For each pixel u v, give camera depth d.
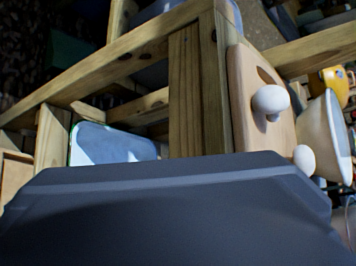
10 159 0.874
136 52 0.532
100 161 0.810
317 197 0.098
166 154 1.611
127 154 0.893
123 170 0.107
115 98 1.407
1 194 0.825
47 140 0.698
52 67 1.103
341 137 0.662
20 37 1.065
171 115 0.437
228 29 0.442
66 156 0.732
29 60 1.083
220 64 0.393
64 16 1.254
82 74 0.610
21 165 0.900
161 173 0.101
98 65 0.580
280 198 0.079
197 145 0.396
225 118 0.371
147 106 0.778
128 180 0.096
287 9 4.987
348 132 1.954
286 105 0.375
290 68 0.583
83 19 1.340
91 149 0.795
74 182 0.097
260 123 0.412
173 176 0.097
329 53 0.527
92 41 1.361
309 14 5.162
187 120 0.417
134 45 0.523
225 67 0.403
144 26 0.519
